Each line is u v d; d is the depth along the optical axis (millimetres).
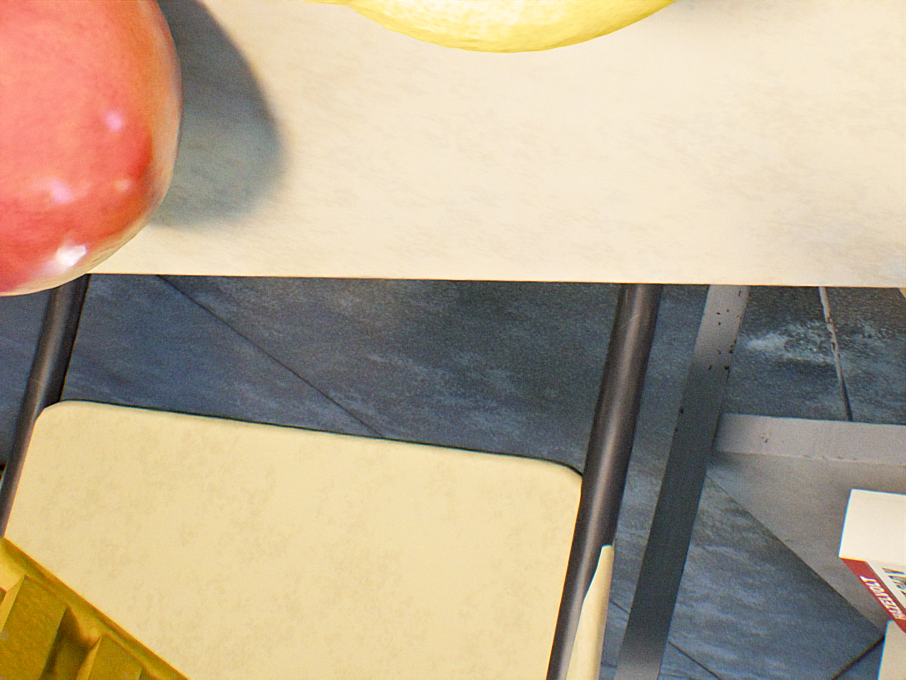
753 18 302
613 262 410
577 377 2717
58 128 309
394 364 2912
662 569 1329
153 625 915
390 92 365
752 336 2378
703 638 4016
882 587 1367
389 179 404
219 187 438
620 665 1304
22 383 3719
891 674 1613
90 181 320
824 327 2284
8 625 91
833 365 2388
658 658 1291
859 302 2187
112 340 3251
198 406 3486
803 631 3703
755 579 3450
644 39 318
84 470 975
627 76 332
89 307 3111
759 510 1469
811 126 329
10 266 337
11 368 3636
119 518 951
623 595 3871
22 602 93
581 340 2572
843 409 2520
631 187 373
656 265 405
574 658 800
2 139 306
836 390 2464
